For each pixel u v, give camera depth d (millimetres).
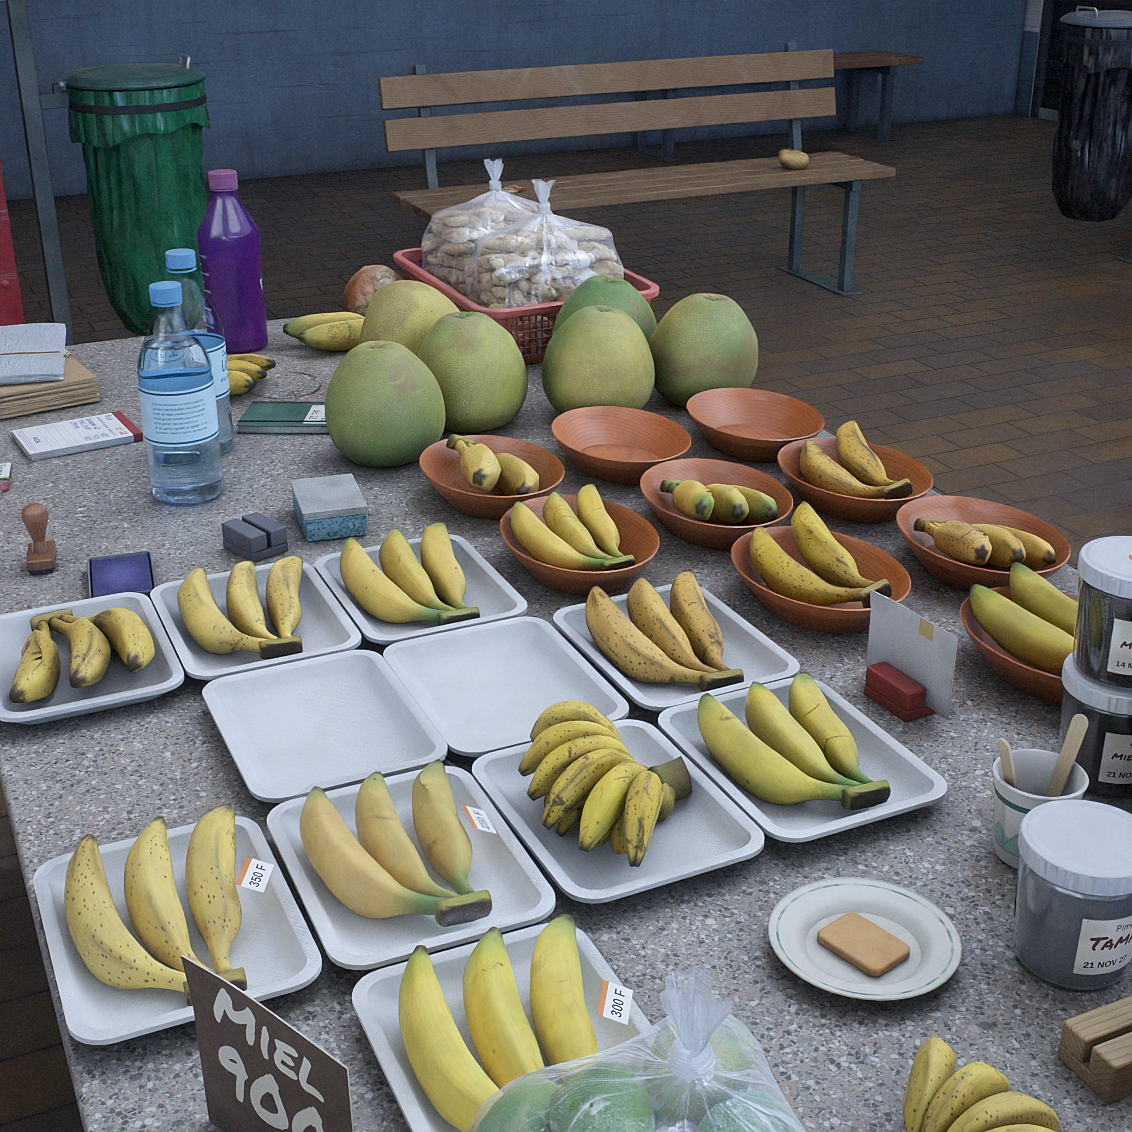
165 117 4191
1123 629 1094
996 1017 940
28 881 1070
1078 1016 900
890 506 1591
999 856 1086
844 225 5615
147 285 4386
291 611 1378
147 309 4424
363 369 1731
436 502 1688
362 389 1727
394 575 1445
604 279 2030
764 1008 949
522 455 1742
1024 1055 910
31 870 1080
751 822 1096
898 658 1283
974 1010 946
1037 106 9417
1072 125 5719
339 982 972
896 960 975
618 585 1465
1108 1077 869
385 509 1670
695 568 1530
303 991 964
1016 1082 890
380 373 1726
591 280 2019
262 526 1560
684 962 988
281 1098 796
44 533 1527
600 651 1365
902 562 1541
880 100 8666
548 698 1289
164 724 1261
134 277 4380
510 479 1652
